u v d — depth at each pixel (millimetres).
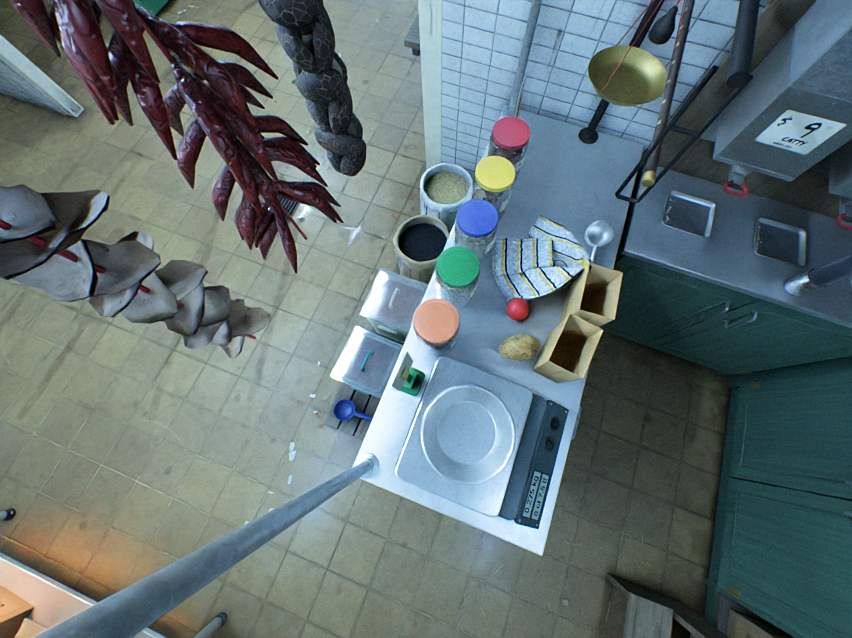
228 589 1484
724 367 1615
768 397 1481
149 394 1731
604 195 1109
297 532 1550
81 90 2339
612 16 895
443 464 746
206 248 1980
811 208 1131
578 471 1631
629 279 1242
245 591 1482
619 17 892
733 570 1363
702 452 1659
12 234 138
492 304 994
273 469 1628
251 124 191
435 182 1560
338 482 579
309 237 2005
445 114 1370
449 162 1612
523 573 1506
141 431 1677
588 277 916
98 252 183
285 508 390
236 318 297
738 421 1590
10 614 1217
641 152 1162
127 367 1771
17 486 1602
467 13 1011
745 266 1078
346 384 1533
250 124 191
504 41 1045
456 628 1446
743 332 1287
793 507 1232
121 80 179
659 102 1043
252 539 310
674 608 1335
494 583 1494
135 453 1647
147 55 142
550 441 832
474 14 1007
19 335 1820
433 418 782
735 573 1351
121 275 186
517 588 1489
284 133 263
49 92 2104
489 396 777
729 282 1062
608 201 1102
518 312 925
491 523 825
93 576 1496
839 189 850
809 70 671
